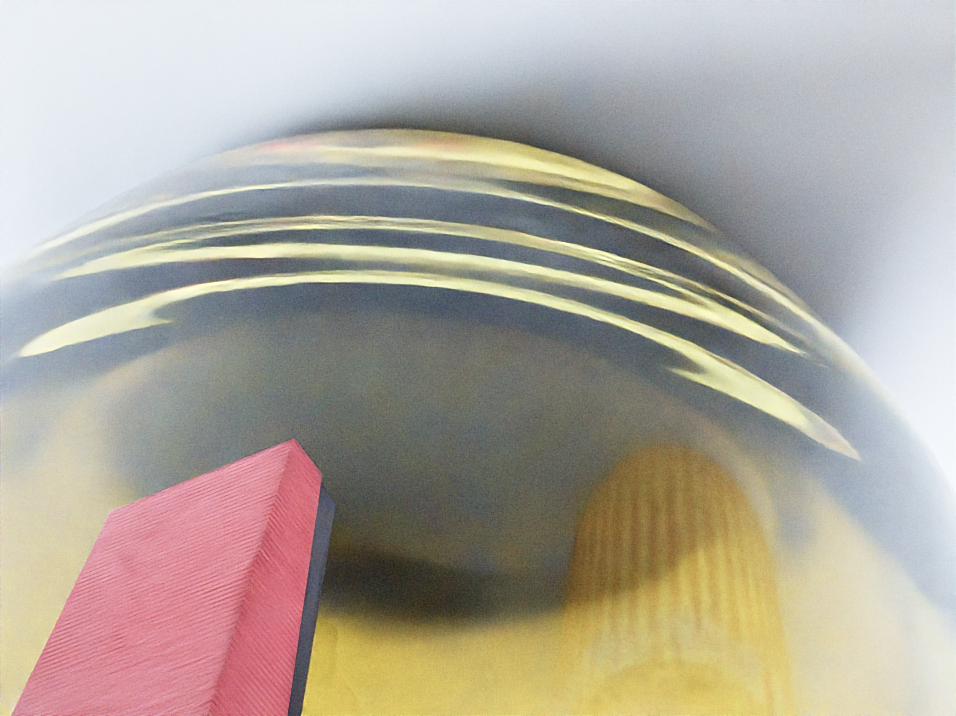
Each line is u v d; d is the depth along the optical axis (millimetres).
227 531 106
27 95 163
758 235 168
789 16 154
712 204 167
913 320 174
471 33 157
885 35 155
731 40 156
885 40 155
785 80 158
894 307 173
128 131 165
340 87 161
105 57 160
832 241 168
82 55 160
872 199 165
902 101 159
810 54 157
